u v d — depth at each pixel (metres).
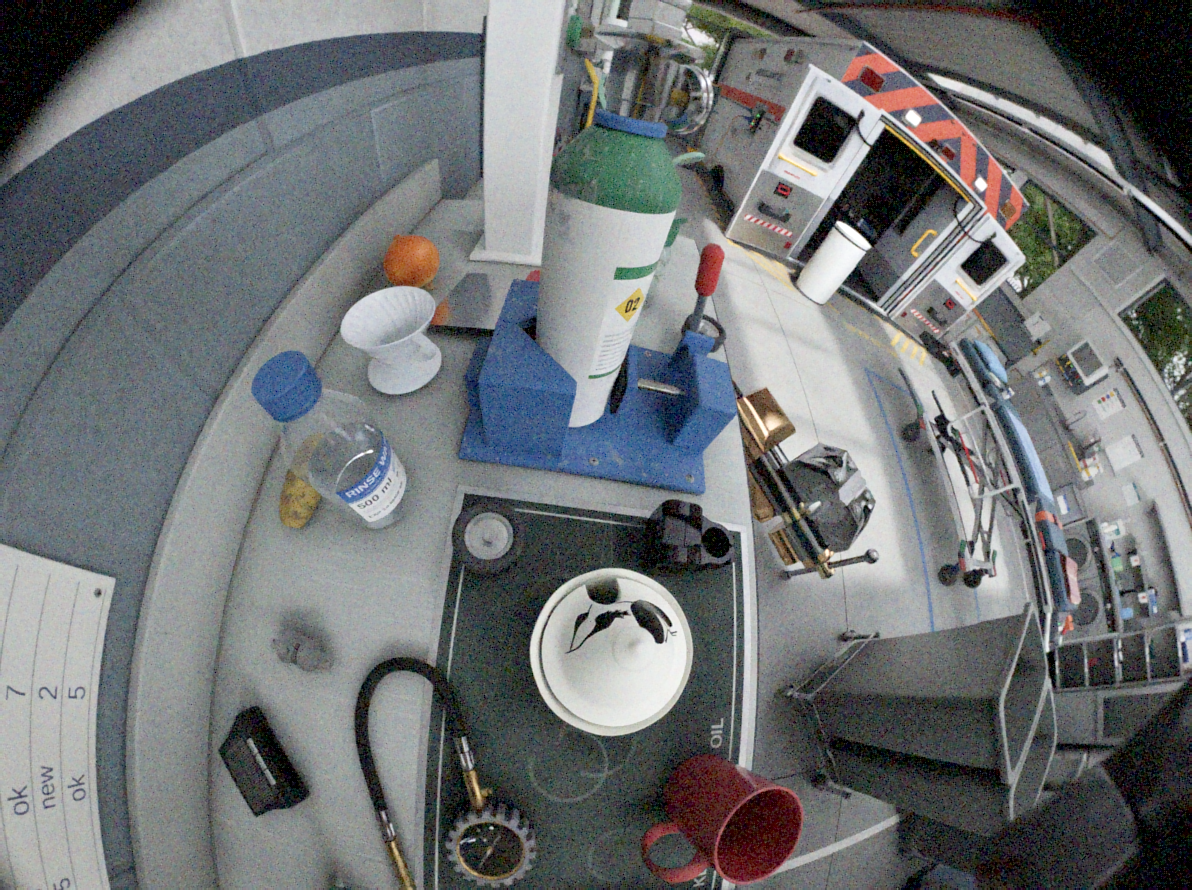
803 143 1.519
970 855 0.625
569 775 0.255
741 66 2.003
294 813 0.195
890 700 0.716
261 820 0.183
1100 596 1.190
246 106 0.093
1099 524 1.248
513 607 0.293
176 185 0.087
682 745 0.277
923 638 0.857
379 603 0.273
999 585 1.780
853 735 0.863
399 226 0.405
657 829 0.234
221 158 0.108
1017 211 1.004
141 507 0.153
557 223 0.158
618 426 0.358
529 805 0.241
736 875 0.169
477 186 0.571
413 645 0.268
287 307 0.254
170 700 0.157
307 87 0.131
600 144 0.115
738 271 2.193
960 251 1.663
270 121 0.126
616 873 0.229
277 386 0.134
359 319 0.283
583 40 0.172
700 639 0.311
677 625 0.235
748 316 1.969
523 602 0.296
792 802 0.190
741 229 2.299
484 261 0.437
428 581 0.287
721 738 0.284
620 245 0.160
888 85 0.776
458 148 0.514
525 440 0.311
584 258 0.171
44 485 0.067
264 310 0.245
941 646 0.739
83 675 0.089
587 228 0.152
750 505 0.371
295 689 0.234
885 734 0.728
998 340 2.529
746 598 0.332
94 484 0.107
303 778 0.209
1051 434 1.798
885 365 2.265
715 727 0.286
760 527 1.430
